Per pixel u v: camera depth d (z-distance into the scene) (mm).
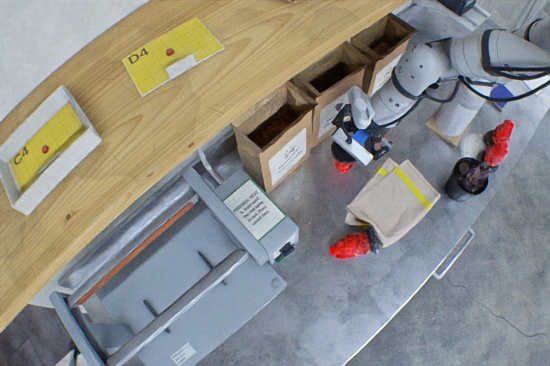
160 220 630
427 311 1631
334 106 826
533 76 363
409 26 795
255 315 800
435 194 889
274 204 765
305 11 420
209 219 873
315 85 846
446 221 873
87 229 321
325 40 400
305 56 392
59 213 326
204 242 852
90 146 345
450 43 527
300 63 394
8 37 309
